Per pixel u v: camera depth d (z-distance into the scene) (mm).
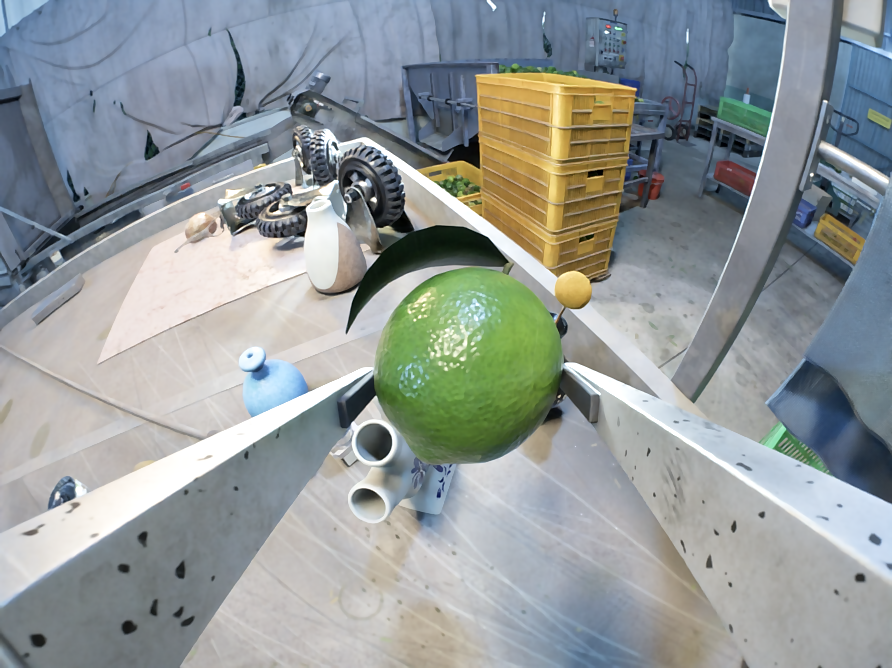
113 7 1134
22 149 993
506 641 211
